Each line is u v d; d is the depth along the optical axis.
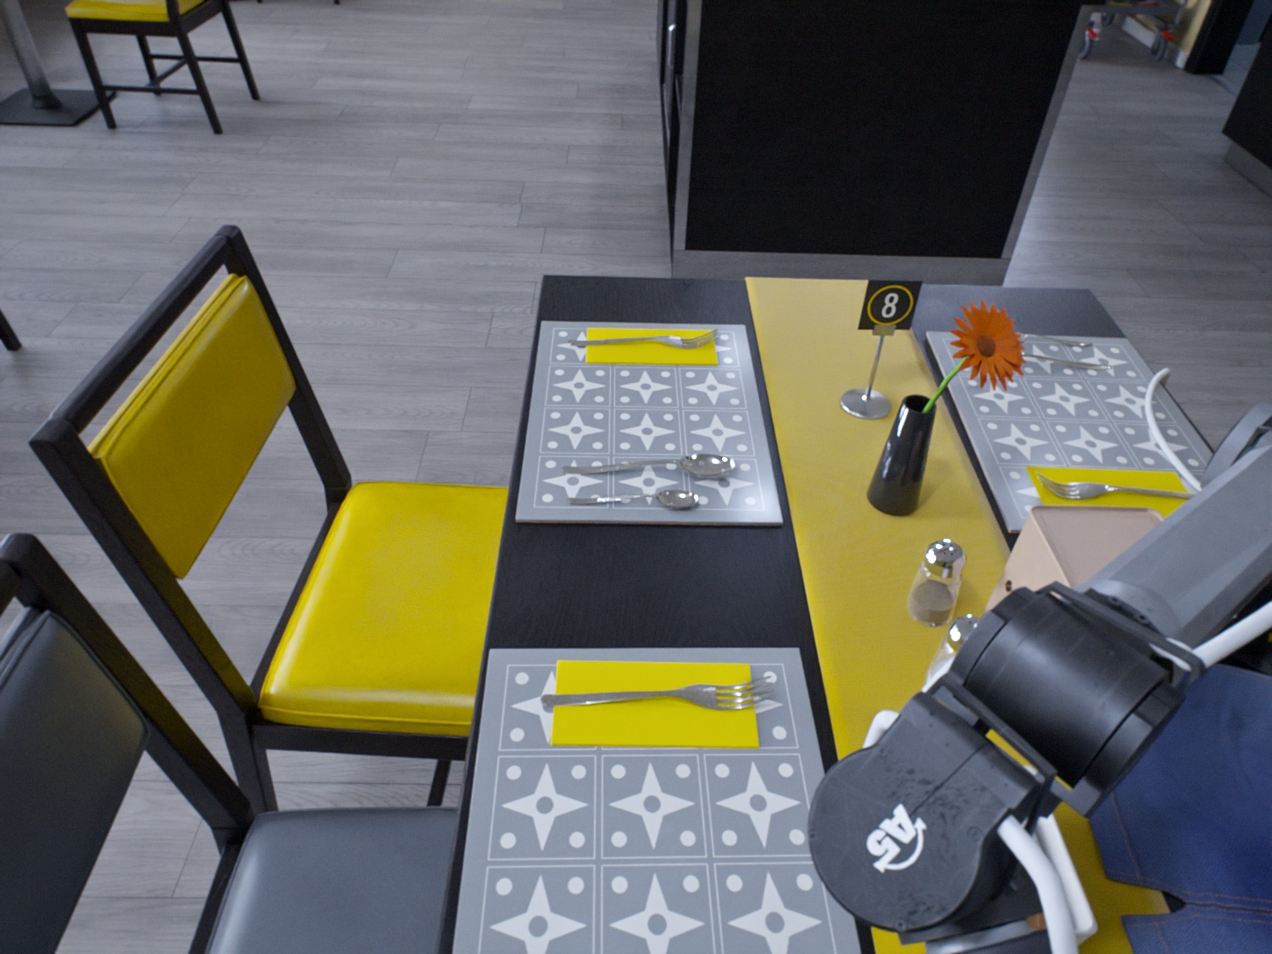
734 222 2.529
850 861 0.305
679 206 2.495
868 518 0.927
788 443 1.016
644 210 3.220
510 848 0.646
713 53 2.238
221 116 3.782
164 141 3.557
